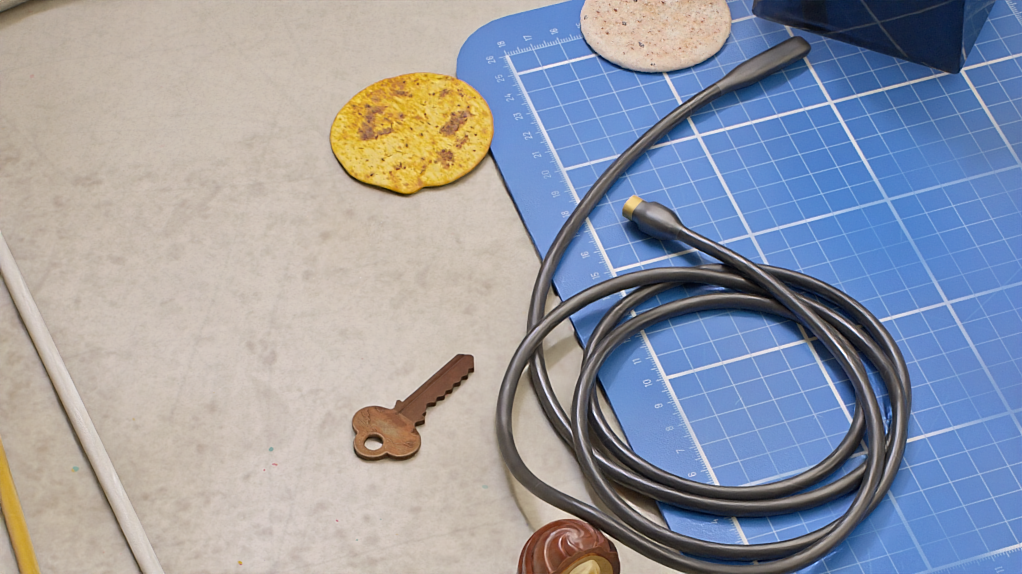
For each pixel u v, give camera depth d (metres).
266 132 1.006
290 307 0.957
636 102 1.009
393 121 1.005
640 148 0.989
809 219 0.975
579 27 1.032
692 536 0.894
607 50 1.021
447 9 1.043
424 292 0.960
